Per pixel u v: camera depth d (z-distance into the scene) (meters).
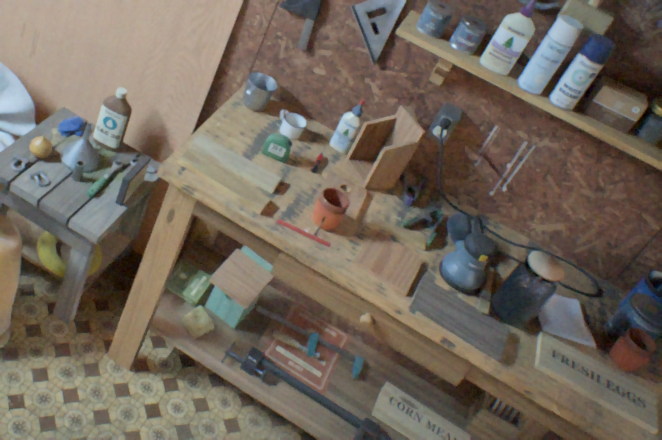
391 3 2.194
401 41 2.242
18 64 2.877
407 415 2.471
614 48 2.001
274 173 2.201
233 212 2.036
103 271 2.864
